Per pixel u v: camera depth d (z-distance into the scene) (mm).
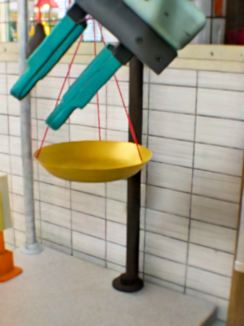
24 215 1073
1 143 1153
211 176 835
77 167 815
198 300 887
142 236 956
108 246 1016
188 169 860
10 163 1148
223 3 990
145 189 926
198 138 835
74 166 821
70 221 1068
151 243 946
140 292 917
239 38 1006
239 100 774
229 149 804
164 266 939
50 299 886
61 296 898
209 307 862
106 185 983
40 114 1052
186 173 864
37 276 974
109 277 976
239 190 809
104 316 833
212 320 857
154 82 863
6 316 824
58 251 1094
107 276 980
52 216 1100
